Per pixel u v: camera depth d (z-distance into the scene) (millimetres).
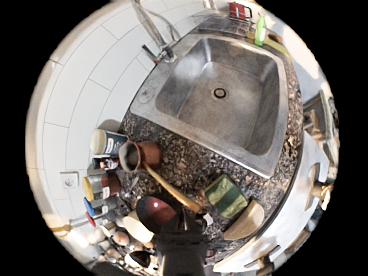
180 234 102
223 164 213
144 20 97
